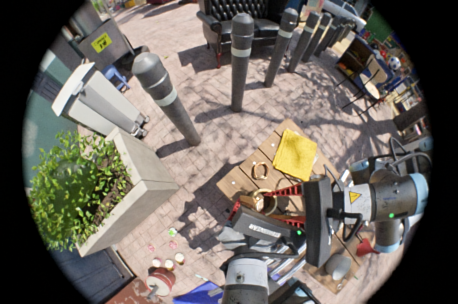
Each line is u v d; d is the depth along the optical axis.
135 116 0.956
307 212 0.129
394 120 1.340
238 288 0.101
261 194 0.439
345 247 0.348
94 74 0.441
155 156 1.084
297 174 0.437
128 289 0.544
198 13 1.020
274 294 0.195
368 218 0.094
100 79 0.499
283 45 0.825
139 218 0.832
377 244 0.102
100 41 0.919
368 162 0.238
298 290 0.171
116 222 0.542
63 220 0.262
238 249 0.171
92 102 0.503
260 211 0.298
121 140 0.657
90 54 0.938
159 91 0.445
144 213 0.836
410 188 0.050
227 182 0.453
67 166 0.306
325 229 0.107
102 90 0.550
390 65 0.666
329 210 0.109
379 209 0.082
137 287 0.642
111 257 0.740
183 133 0.885
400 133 1.251
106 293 0.351
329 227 0.110
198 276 0.827
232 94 1.037
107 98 0.616
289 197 0.432
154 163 0.940
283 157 0.458
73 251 0.392
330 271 0.282
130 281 0.679
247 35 0.496
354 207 0.113
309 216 0.125
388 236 0.083
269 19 1.259
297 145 0.470
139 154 0.783
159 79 0.399
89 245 0.436
